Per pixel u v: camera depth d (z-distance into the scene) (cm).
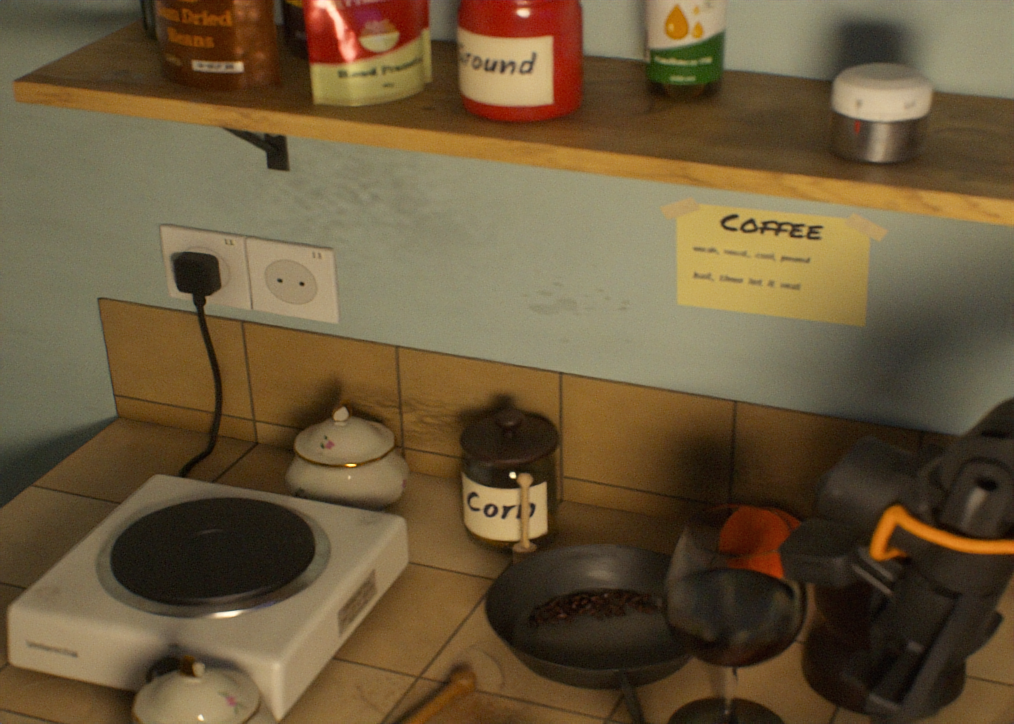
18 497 172.3
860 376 152.1
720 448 160.3
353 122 132.8
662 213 150.6
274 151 160.0
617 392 161.1
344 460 162.0
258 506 155.9
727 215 148.4
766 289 150.8
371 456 162.6
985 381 148.1
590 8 143.1
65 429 190.2
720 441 159.9
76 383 186.0
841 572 116.1
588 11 143.3
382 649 150.3
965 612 111.5
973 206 118.8
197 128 163.2
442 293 163.1
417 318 165.6
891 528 110.6
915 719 117.5
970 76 134.9
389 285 164.8
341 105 135.7
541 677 146.7
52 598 146.4
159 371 179.9
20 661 146.8
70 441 190.9
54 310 181.6
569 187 152.5
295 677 141.4
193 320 174.7
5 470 197.0
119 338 179.5
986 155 124.7
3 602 157.2
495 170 154.2
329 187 161.4
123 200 170.8
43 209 175.0
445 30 148.8
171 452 179.1
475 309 162.7
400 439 173.2
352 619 149.6
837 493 112.3
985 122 130.3
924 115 122.8
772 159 124.8
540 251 156.9
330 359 171.1
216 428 178.9
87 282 178.0
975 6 132.0
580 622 152.8
